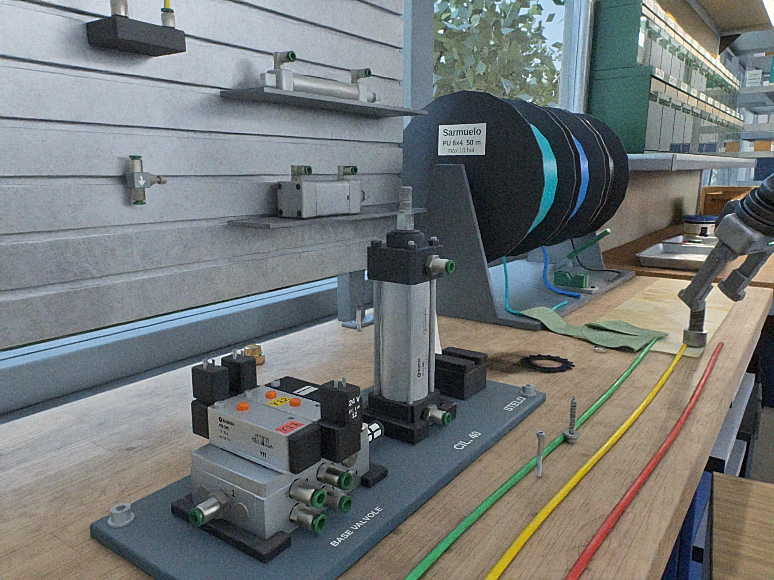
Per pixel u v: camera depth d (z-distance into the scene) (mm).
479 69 5958
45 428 589
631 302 1123
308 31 794
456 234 988
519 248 1129
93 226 590
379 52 922
